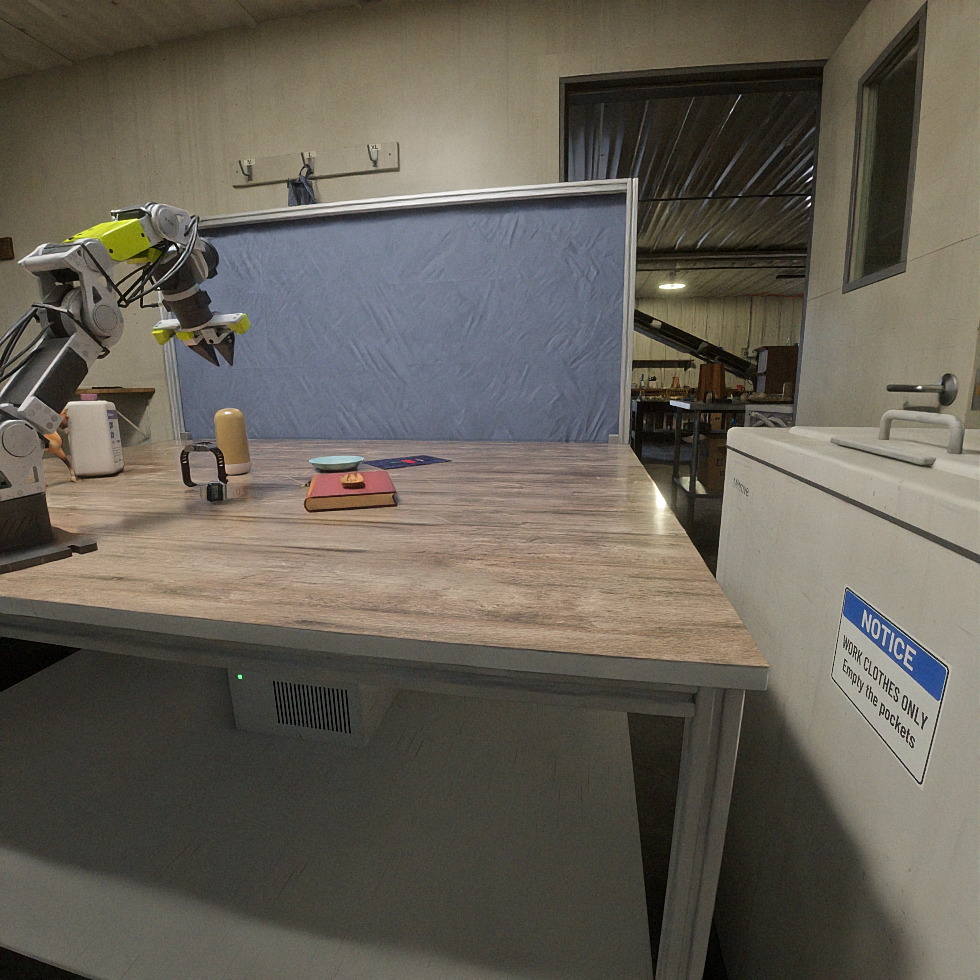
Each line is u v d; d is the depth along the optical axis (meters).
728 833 0.771
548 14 1.717
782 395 3.655
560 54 1.735
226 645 0.416
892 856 0.369
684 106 2.556
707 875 0.378
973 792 0.295
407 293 1.595
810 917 0.490
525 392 1.592
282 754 1.055
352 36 1.838
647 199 3.906
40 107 2.102
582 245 1.475
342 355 1.675
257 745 1.081
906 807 0.358
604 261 1.473
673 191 3.785
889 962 0.359
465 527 0.658
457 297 1.569
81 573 0.500
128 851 0.813
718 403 3.265
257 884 0.765
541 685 0.377
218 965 0.645
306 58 1.882
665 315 8.514
